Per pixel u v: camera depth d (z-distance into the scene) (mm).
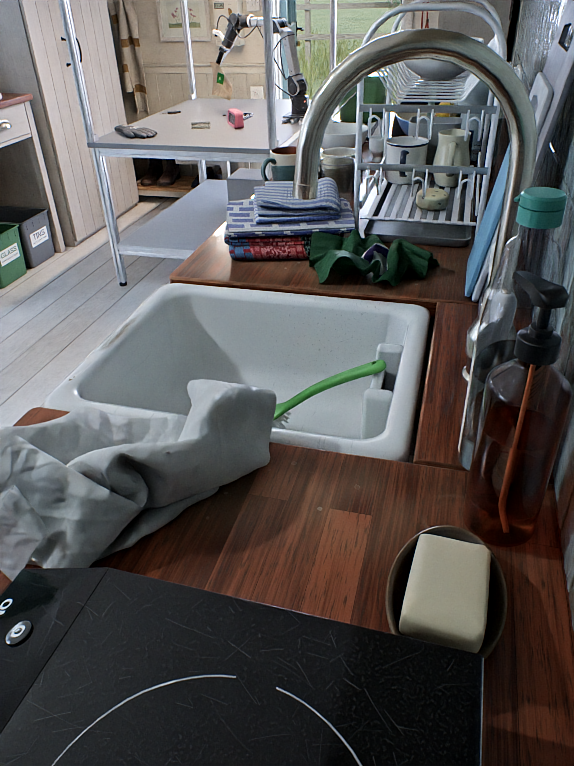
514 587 497
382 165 1047
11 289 3196
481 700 357
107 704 361
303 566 521
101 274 3324
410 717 349
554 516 560
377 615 479
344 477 612
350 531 553
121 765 332
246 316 1003
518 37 1927
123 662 383
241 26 3013
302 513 573
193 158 2699
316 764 330
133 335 903
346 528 556
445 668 373
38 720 354
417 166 1032
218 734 345
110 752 338
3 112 3024
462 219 1233
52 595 440
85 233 3729
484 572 464
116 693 366
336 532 552
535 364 445
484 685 430
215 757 334
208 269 1065
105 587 431
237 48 3988
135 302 3020
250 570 520
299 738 341
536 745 396
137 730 348
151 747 340
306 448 652
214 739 342
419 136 1304
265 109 3355
